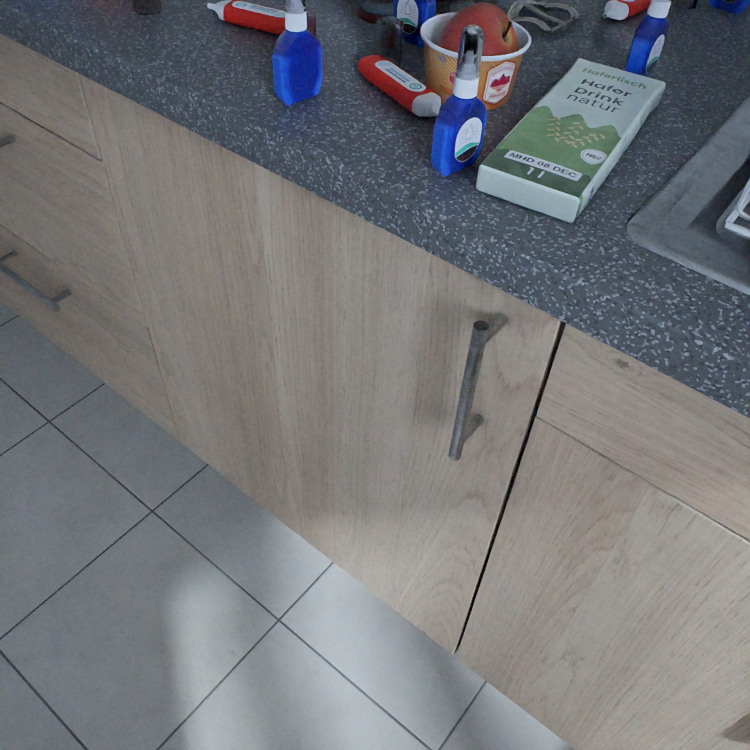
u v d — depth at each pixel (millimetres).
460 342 615
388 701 1124
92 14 697
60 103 829
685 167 539
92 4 714
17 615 1191
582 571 696
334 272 674
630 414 537
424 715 1112
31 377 1550
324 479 959
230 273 802
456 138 497
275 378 880
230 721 1094
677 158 555
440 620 982
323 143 547
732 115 601
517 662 904
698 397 487
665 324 425
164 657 1156
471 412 663
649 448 544
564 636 790
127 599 1219
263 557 1284
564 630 783
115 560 1267
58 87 810
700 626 628
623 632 711
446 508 795
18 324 1659
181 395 1124
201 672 1142
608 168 511
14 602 1206
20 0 715
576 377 551
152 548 1287
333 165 531
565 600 746
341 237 637
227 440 1108
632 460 563
